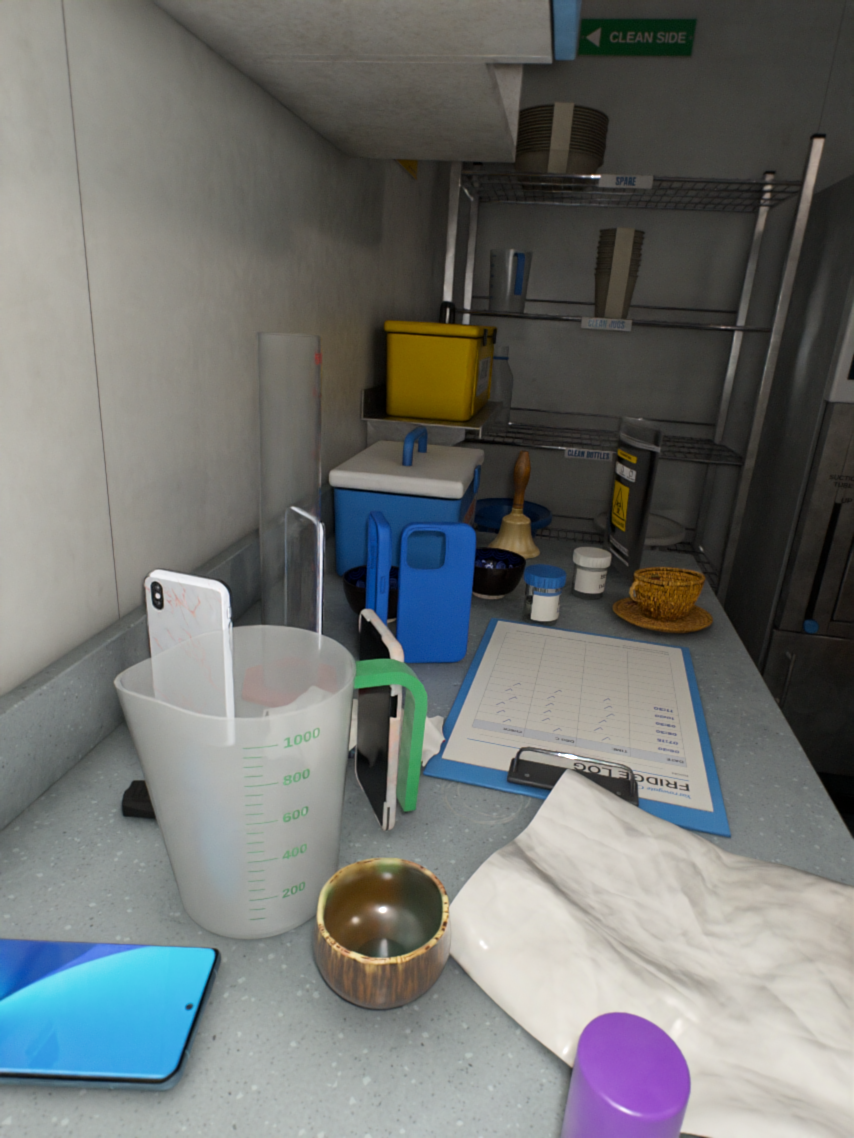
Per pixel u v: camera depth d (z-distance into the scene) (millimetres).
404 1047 350
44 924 406
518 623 848
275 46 635
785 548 1723
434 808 523
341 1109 321
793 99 1882
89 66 498
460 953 391
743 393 2134
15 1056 325
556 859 467
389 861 401
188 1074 332
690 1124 311
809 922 413
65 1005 349
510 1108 326
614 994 365
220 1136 308
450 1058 346
